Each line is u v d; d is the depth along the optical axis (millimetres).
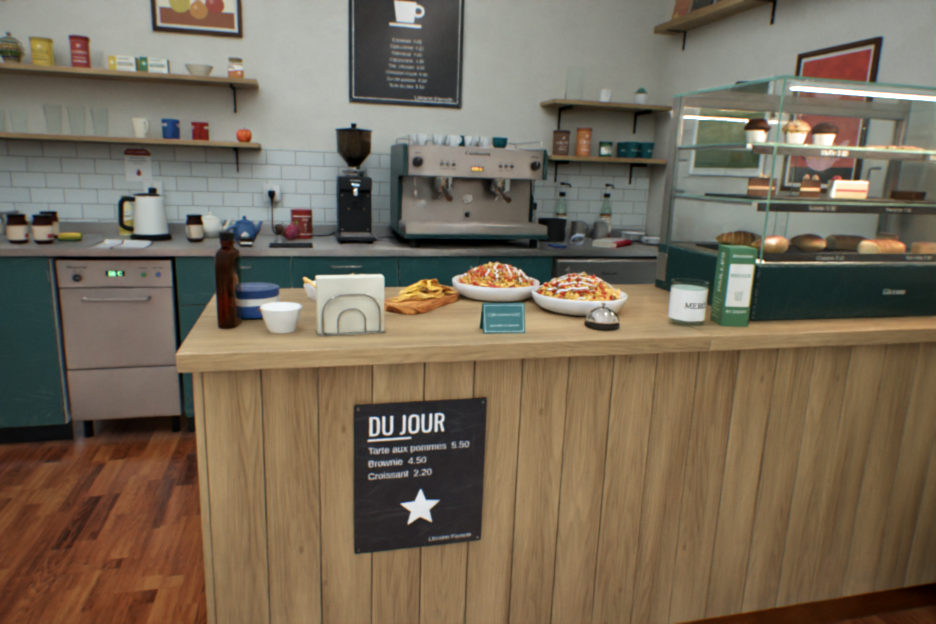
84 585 1983
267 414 1364
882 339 1679
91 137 3013
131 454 2866
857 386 1746
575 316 1698
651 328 1595
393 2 3411
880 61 2404
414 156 3117
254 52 3312
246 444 1367
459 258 3195
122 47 3165
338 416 1404
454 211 3402
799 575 1845
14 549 2150
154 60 3078
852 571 1894
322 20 3358
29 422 2871
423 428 1451
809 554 1837
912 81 2280
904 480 1866
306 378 1368
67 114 3169
